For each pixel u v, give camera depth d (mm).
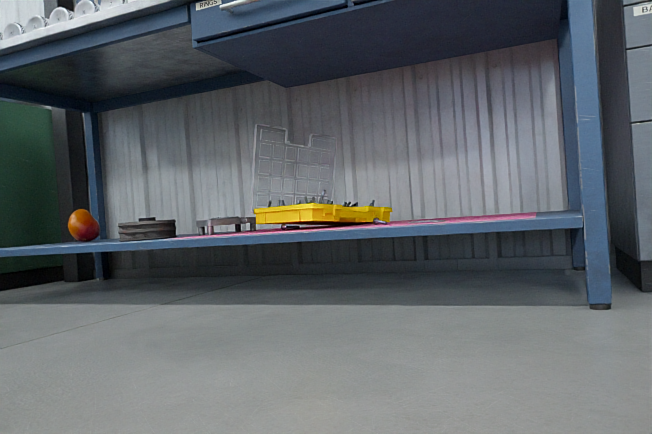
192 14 1462
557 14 1430
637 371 698
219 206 2320
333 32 1445
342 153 2082
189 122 2374
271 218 1611
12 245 2413
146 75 2141
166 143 2430
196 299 1659
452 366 777
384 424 584
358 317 1191
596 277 1086
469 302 1277
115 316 1444
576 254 1693
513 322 1032
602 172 1075
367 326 1090
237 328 1164
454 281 1650
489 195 1849
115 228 2572
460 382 704
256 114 2235
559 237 1783
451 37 1560
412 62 1797
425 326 1052
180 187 2407
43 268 2565
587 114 1082
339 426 587
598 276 1084
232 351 961
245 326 1180
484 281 1605
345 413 624
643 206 1190
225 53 1559
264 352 937
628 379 670
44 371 915
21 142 2487
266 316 1283
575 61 1087
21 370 933
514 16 1421
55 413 696
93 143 2509
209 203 2346
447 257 1929
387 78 1995
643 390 629
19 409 723
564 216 1149
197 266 2375
